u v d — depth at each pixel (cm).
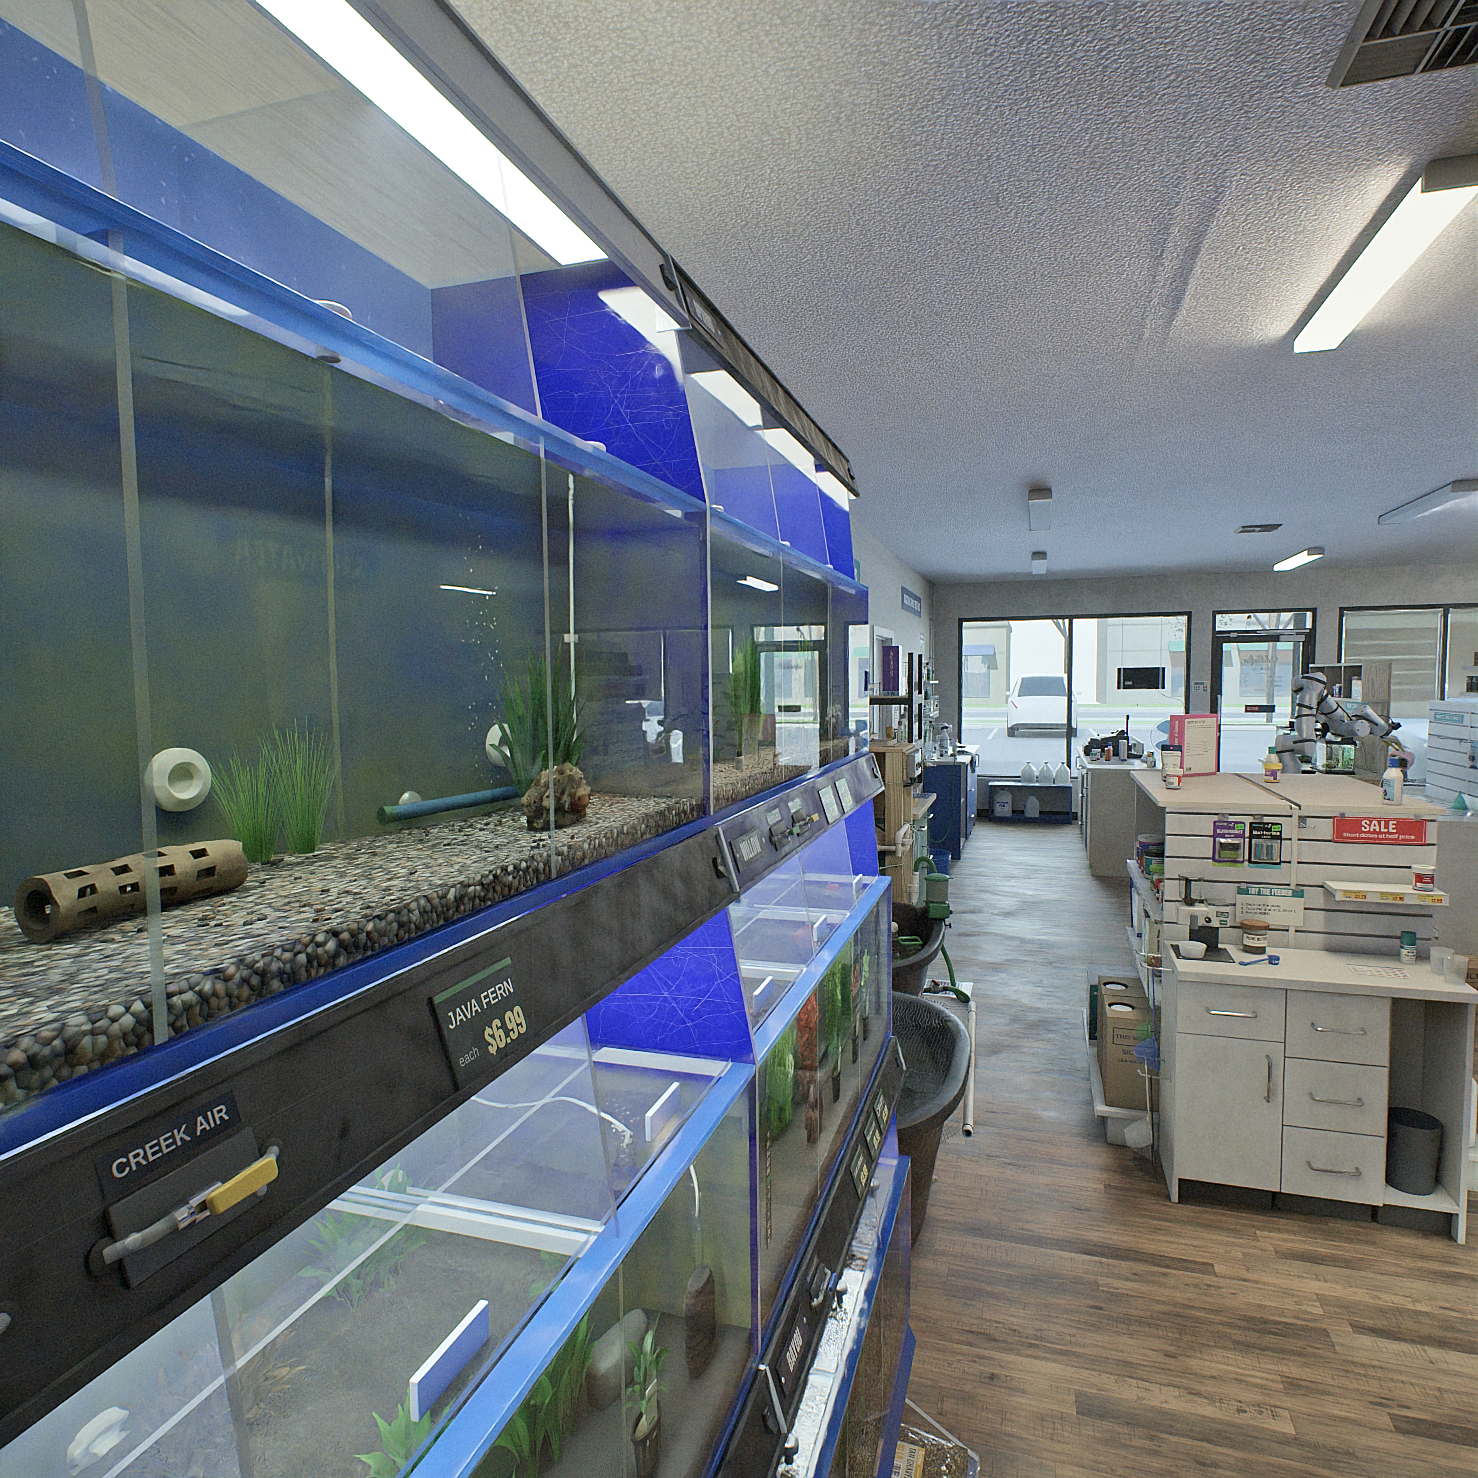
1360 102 177.1
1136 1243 275.2
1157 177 203.1
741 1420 94.3
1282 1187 284.8
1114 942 583.6
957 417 389.7
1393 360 324.6
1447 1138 281.0
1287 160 196.9
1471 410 388.3
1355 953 303.4
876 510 607.2
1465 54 163.3
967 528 685.7
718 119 180.3
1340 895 292.5
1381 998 273.3
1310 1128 281.8
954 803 848.0
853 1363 136.3
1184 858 318.6
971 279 254.4
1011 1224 285.4
